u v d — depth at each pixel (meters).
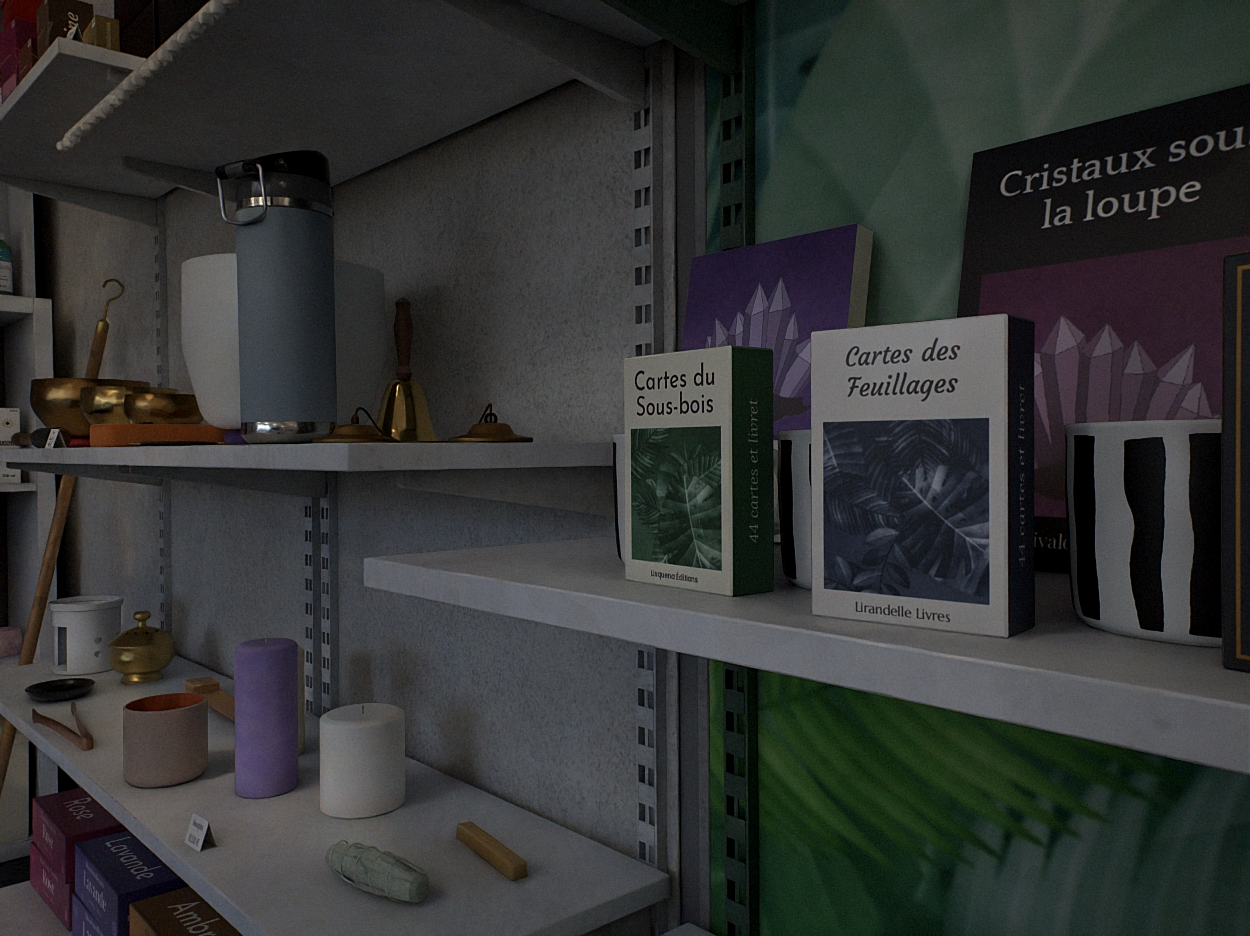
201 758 1.061
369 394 1.037
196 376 0.985
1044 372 0.534
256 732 0.997
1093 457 0.348
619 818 0.878
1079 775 0.578
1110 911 0.567
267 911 0.758
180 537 1.726
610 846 0.888
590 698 0.906
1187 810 0.536
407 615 1.151
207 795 1.012
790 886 0.737
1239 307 0.289
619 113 0.864
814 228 0.710
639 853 0.842
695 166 0.795
